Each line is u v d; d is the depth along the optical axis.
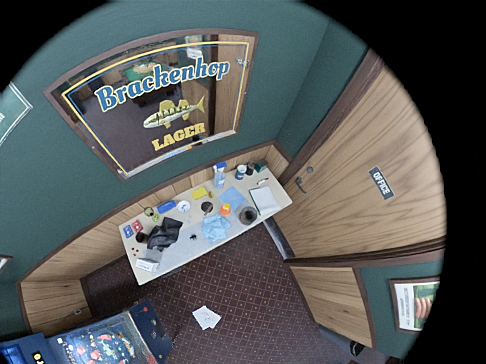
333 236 0.896
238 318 1.597
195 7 0.116
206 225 0.989
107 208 0.764
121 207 0.829
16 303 0.528
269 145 1.009
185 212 0.993
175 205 1.004
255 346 1.466
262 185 1.091
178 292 1.706
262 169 1.095
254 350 1.448
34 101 0.135
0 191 0.205
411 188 0.240
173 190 1.001
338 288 0.904
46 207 0.448
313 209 1.012
